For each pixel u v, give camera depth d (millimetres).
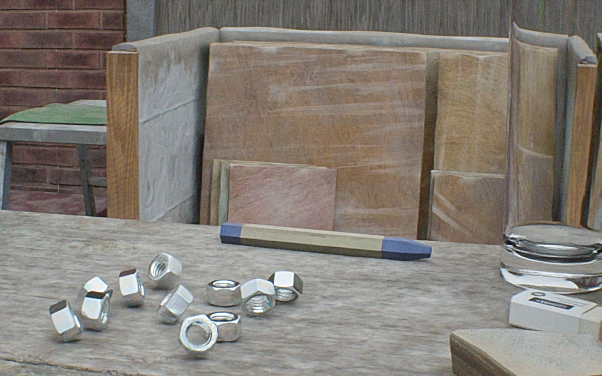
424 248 529
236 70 2820
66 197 3859
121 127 2334
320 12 3511
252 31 3005
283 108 2800
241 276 500
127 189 2362
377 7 3467
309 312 450
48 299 456
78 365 382
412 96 2732
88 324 415
